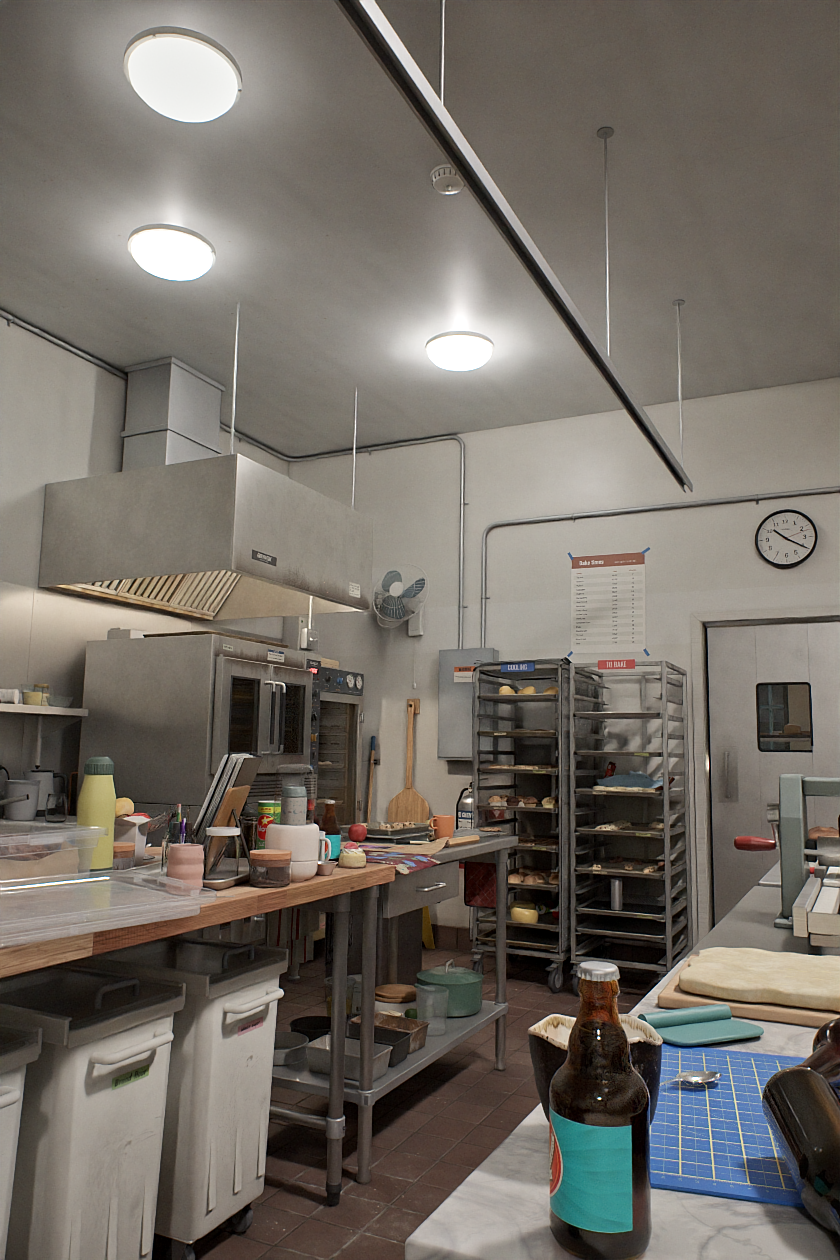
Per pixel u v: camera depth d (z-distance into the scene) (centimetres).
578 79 296.5
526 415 589.8
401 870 273.3
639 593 556.7
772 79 295.1
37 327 477.9
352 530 518.4
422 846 319.6
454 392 554.3
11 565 459.5
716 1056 100.4
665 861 465.3
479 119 315.9
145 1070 198.0
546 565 585.8
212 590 566.5
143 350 503.3
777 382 531.7
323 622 654.8
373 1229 238.2
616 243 390.7
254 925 451.1
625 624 558.0
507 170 343.2
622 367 514.8
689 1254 60.8
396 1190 259.6
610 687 557.2
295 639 663.5
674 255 399.3
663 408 565.4
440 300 442.3
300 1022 324.2
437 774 600.2
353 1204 251.3
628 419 574.4
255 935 451.4
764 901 213.2
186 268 397.7
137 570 444.0
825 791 185.5
